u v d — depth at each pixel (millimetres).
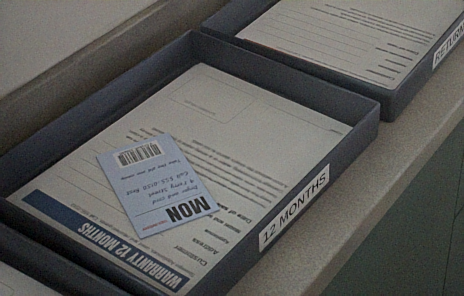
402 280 996
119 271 684
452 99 950
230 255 699
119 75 954
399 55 1006
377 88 896
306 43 1026
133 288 685
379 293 934
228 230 767
